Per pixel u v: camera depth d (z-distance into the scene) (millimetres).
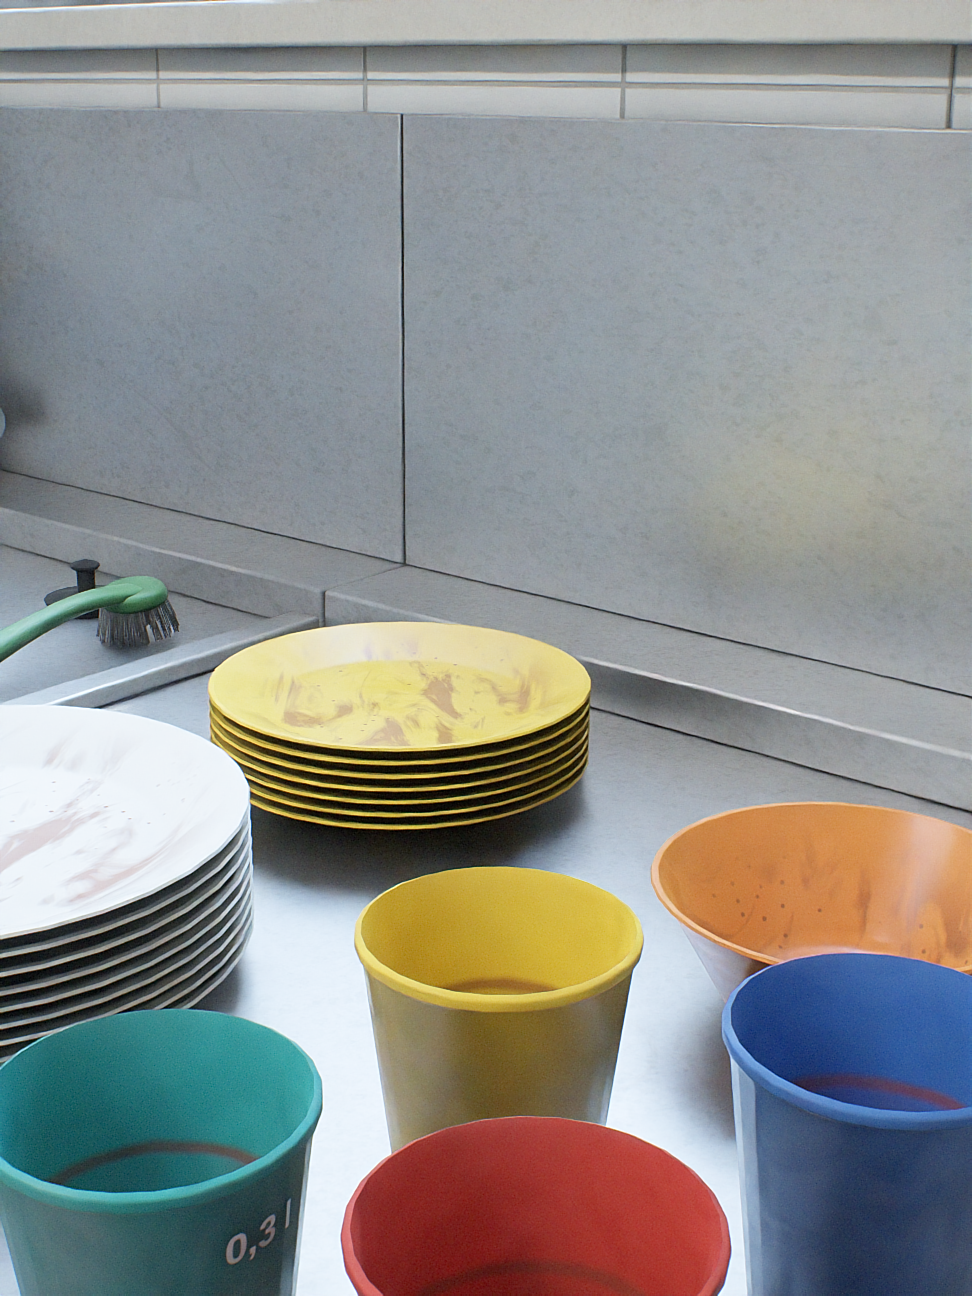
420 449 1124
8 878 642
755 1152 435
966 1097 468
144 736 747
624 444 1021
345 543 1188
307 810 830
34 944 574
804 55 907
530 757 800
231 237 1188
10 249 1347
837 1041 481
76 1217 375
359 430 1155
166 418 1276
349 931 726
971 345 871
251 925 685
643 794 867
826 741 890
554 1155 401
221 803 680
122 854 662
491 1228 404
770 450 960
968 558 900
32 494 1345
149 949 603
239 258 1188
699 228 954
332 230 1127
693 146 944
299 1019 657
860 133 881
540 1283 408
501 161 1028
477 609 1063
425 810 788
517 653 916
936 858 698
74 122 1263
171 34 1173
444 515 1125
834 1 869
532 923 529
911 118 878
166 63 1210
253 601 1145
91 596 1054
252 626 1086
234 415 1229
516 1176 403
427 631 944
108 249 1273
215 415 1241
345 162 1106
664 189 962
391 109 1092
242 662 890
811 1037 480
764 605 986
